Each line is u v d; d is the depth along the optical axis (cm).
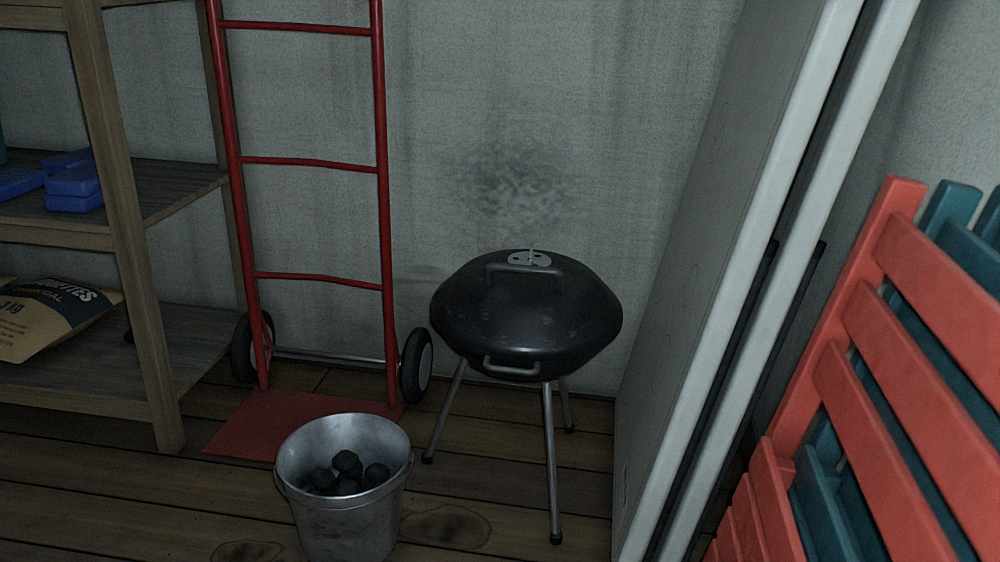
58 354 171.8
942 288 56.0
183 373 166.2
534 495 153.3
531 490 154.7
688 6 145.8
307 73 164.9
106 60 125.8
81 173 145.0
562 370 130.4
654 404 130.1
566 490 155.1
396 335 191.8
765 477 76.2
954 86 83.2
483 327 126.0
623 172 162.7
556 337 124.5
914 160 91.9
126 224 136.3
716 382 112.4
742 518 79.9
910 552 51.4
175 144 178.3
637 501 124.0
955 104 82.5
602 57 152.8
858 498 74.2
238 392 184.1
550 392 135.7
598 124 159.0
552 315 125.7
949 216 66.8
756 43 118.9
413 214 175.8
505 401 185.0
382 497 123.0
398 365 180.2
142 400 155.9
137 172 169.2
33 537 137.5
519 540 141.5
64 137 182.6
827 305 74.8
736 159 112.5
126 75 172.5
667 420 116.0
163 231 189.8
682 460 120.0
